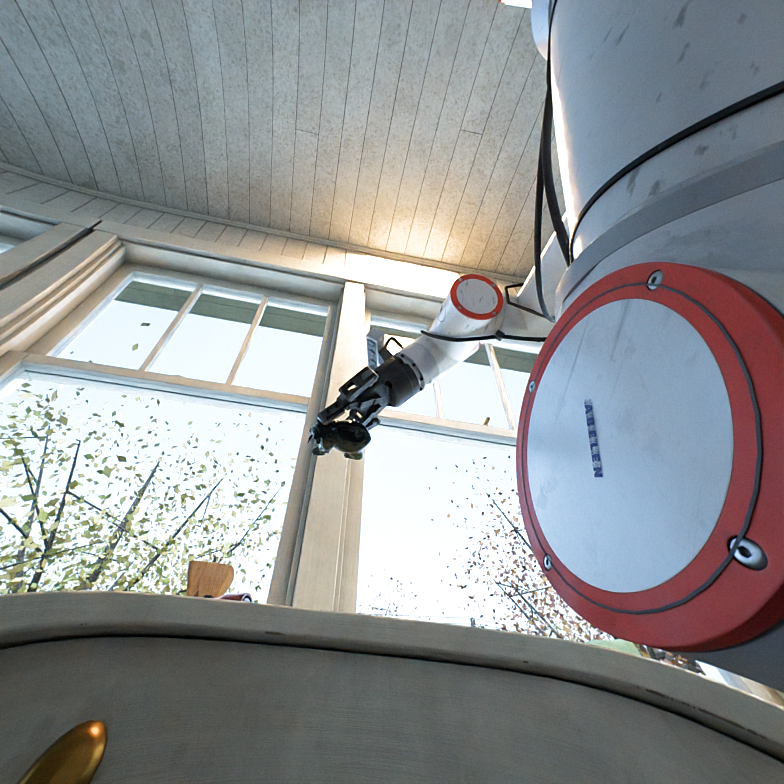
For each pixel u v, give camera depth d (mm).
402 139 1556
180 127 1560
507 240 1792
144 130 1575
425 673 340
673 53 192
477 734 322
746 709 371
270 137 1567
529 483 183
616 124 197
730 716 364
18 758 289
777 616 93
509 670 361
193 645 325
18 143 1649
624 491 127
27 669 310
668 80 187
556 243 541
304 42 1394
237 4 1360
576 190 213
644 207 155
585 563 140
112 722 296
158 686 307
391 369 672
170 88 1492
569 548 149
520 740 326
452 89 1455
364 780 295
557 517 159
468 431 1197
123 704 301
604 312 150
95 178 1692
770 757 372
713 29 187
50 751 268
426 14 1348
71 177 1698
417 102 1481
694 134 169
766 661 102
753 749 371
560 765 324
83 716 297
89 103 1544
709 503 102
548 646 360
